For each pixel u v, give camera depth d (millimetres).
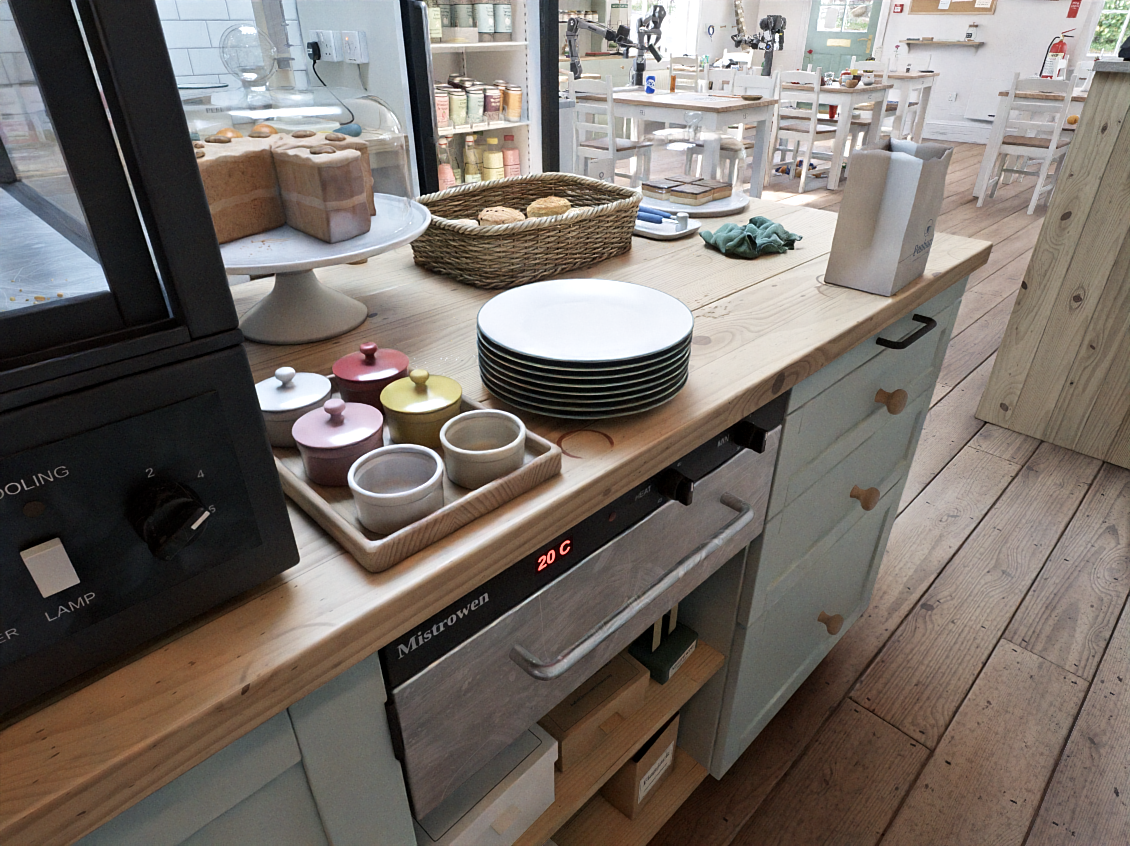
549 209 1056
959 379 2660
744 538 834
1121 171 1885
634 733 902
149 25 273
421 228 721
